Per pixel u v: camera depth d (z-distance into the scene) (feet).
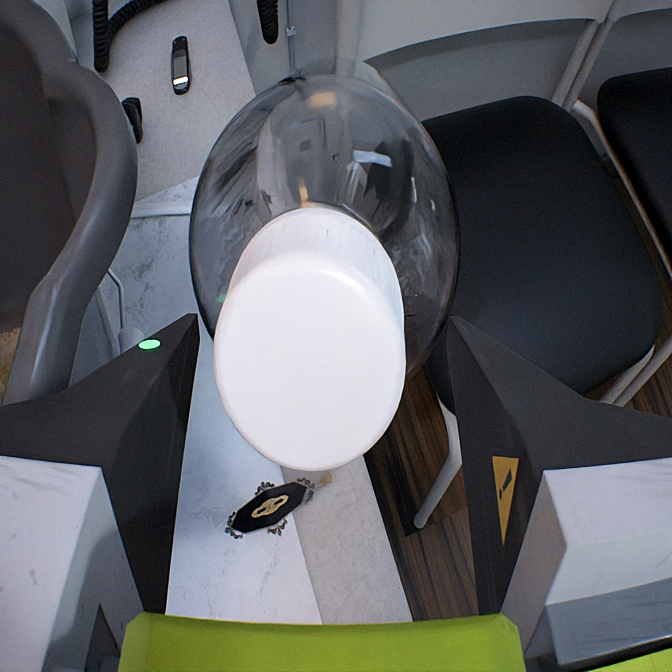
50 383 0.517
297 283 0.247
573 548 0.202
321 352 0.258
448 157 2.630
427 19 2.249
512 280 2.362
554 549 0.213
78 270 0.554
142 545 0.276
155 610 0.292
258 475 1.276
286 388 0.265
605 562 0.208
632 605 0.213
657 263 4.321
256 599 1.175
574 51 2.754
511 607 0.261
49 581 0.180
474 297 2.351
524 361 0.346
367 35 2.169
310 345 0.257
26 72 0.771
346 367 0.260
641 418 0.273
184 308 1.425
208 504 1.249
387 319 0.253
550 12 2.402
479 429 0.336
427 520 3.590
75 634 0.184
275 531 1.227
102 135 0.604
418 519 3.451
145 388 0.299
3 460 0.221
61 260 0.542
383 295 0.253
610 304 2.371
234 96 1.702
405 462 3.729
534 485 0.240
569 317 2.337
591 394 3.897
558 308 2.339
